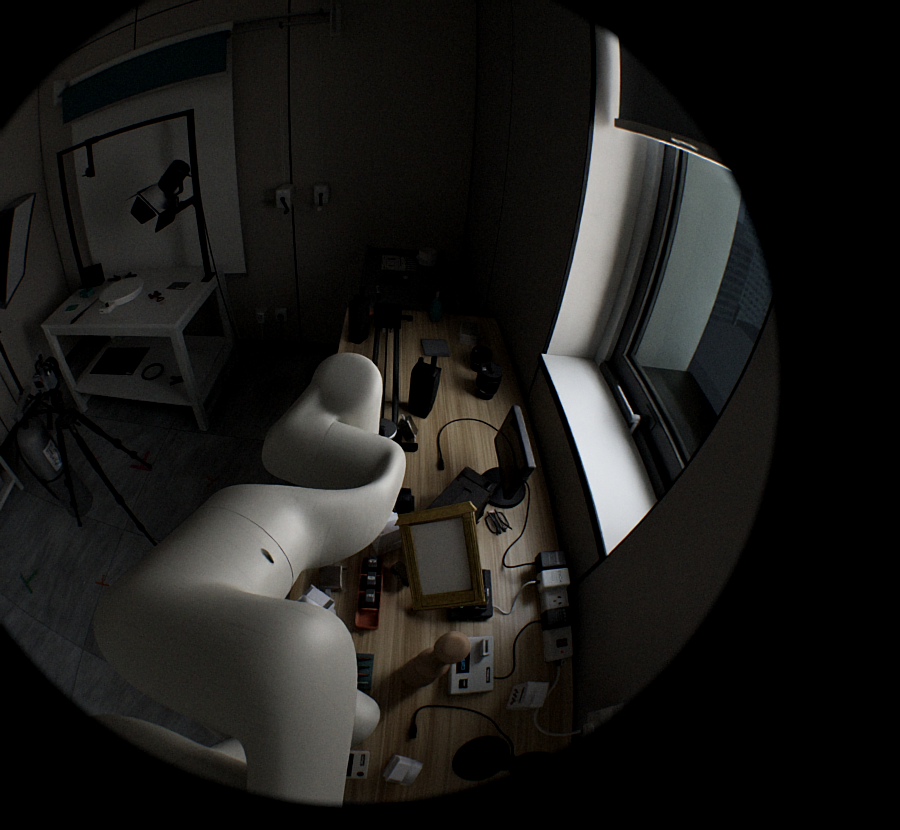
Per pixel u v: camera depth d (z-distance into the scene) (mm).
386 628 655
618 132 623
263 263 2483
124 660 120
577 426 838
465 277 2244
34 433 1367
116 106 1677
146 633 126
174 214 1770
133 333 1852
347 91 1740
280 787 77
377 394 409
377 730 476
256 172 2090
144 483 1936
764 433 235
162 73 1504
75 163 1912
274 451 374
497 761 319
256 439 2227
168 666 115
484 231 1766
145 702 990
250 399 2484
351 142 1943
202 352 2501
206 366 2387
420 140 1894
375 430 476
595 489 694
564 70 665
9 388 2044
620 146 646
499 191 1468
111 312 1908
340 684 128
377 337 1317
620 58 469
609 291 904
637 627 397
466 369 1277
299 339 2842
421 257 2083
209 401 2325
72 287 2680
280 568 218
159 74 1506
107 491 1862
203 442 2194
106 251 2375
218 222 2230
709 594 261
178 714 984
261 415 2377
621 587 492
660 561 405
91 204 2132
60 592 1315
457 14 1326
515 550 776
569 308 959
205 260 2098
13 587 1228
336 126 1885
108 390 2198
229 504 236
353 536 284
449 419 1103
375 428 470
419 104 1752
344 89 1732
